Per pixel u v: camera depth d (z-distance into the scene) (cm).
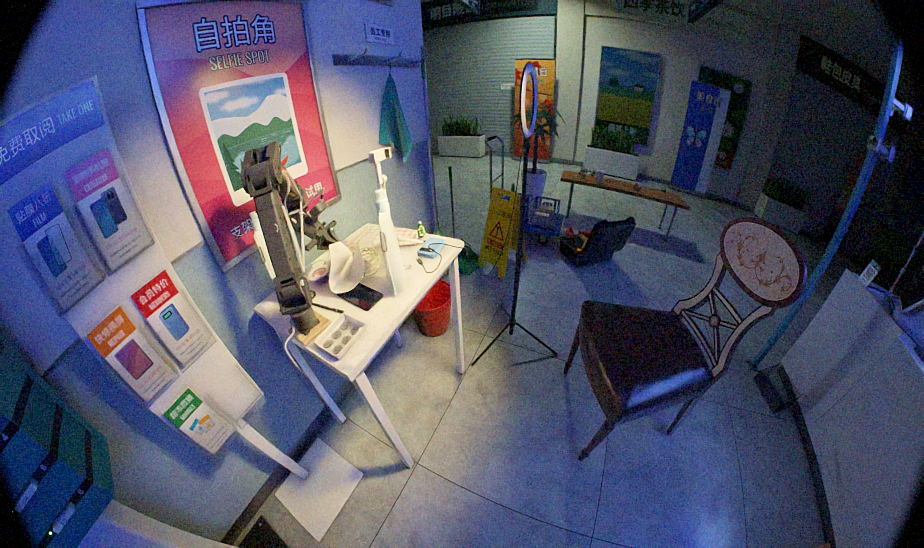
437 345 151.9
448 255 85.4
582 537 72.2
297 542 70.0
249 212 64.5
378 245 90.5
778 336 94.0
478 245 240.3
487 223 195.8
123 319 28.7
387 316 64.4
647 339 79.4
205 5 29.9
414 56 111.2
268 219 48.1
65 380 18.6
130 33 17.8
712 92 275.7
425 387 130.3
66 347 19.6
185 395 43.5
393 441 78.9
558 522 78.1
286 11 50.2
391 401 124.1
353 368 52.2
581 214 292.5
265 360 79.6
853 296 50.6
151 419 40.6
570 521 77.6
